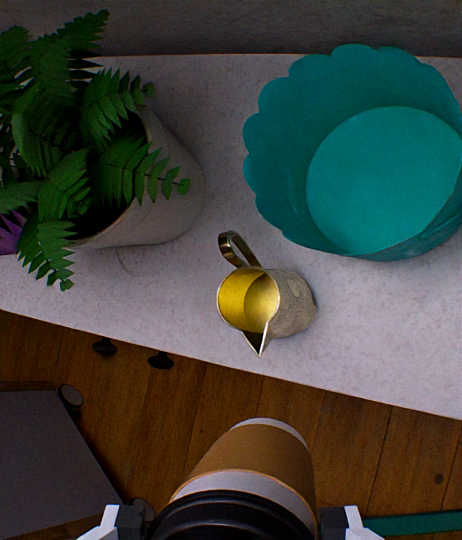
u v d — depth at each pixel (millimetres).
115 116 524
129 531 244
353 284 651
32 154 515
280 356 676
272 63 723
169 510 248
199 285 729
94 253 799
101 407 1648
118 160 538
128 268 774
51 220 522
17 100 537
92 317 789
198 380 1535
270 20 680
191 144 757
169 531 238
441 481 1264
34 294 835
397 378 620
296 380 665
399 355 622
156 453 1560
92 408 1660
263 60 729
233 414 1484
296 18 663
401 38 660
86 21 578
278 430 316
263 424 320
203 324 720
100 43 844
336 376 647
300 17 658
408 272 628
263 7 650
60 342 1732
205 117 753
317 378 655
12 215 587
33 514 1255
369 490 1325
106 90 528
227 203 726
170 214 675
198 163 733
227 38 754
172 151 648
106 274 787
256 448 288
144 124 612
